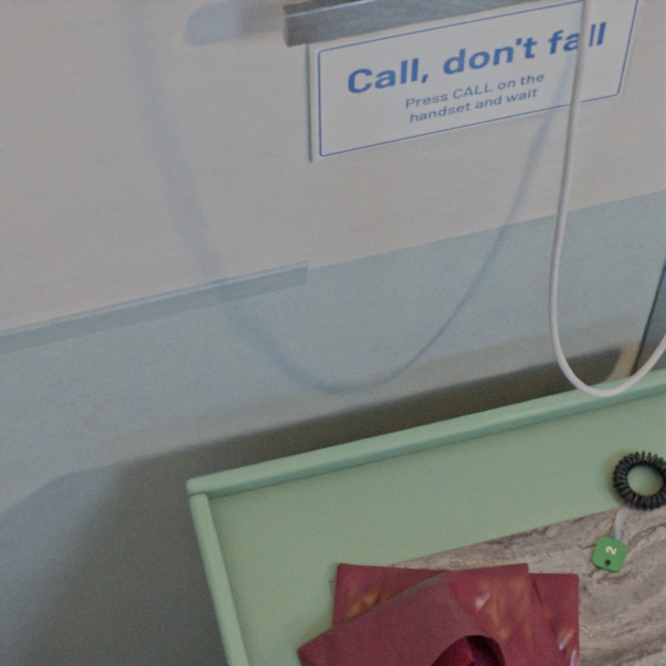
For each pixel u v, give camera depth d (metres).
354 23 0.811
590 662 1.035
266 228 1.003
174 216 0.966
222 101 0.891
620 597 1.063
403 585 1.064
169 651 1.530
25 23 0.796
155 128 0.893
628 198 1.092
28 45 0.810
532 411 1.132
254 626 1.053
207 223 0.981
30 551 1.275
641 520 1.098
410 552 1.086
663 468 1.109
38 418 1.111
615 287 1.188
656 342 1.274
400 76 0.911
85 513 1.247
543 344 1.229
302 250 1.034
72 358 1.061
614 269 1.166
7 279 0.969
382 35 0.878
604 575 1.073
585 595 1.064
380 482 1.118
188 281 1.026
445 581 1.028
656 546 1.086
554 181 1.049
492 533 1.094
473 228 1.069
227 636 1.030
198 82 0.872
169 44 0.840
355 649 1.002
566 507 1.106
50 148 0.881
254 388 1.161
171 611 1.451
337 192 0.992
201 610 1.468
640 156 1.053
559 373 1.277
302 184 0.976
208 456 1.226
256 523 1.099
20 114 0.851
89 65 0.836
